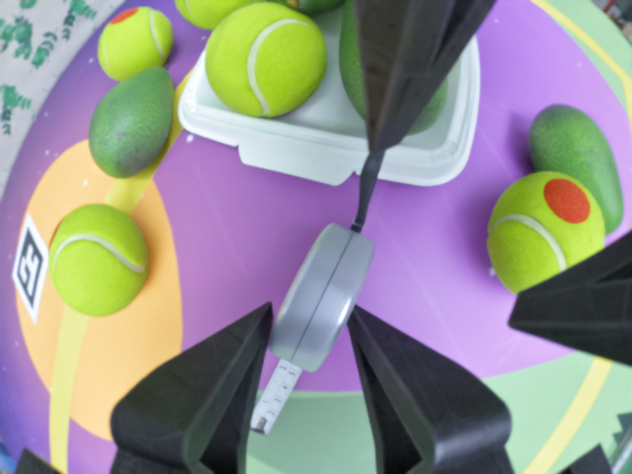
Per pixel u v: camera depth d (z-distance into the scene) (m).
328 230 0.093
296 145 0.136
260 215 0.152
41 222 0.173
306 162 0.141
